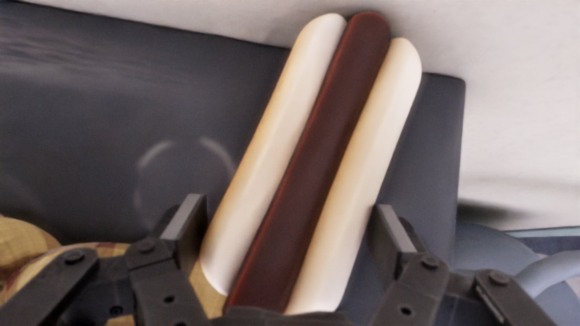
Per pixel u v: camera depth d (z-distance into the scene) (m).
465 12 0.151
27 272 0.134
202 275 0.170
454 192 0.182
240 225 0.134
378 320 0.077
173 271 0.096
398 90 0.146
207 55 0.202
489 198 0.470
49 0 0.207
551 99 0.205
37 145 0.188
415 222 0.178
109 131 0.190
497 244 0.454
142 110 0.193
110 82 0.197
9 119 0.192
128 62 0.201
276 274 0.127
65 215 0.179
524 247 0.479
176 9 0.191
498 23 0.154
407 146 0.188
